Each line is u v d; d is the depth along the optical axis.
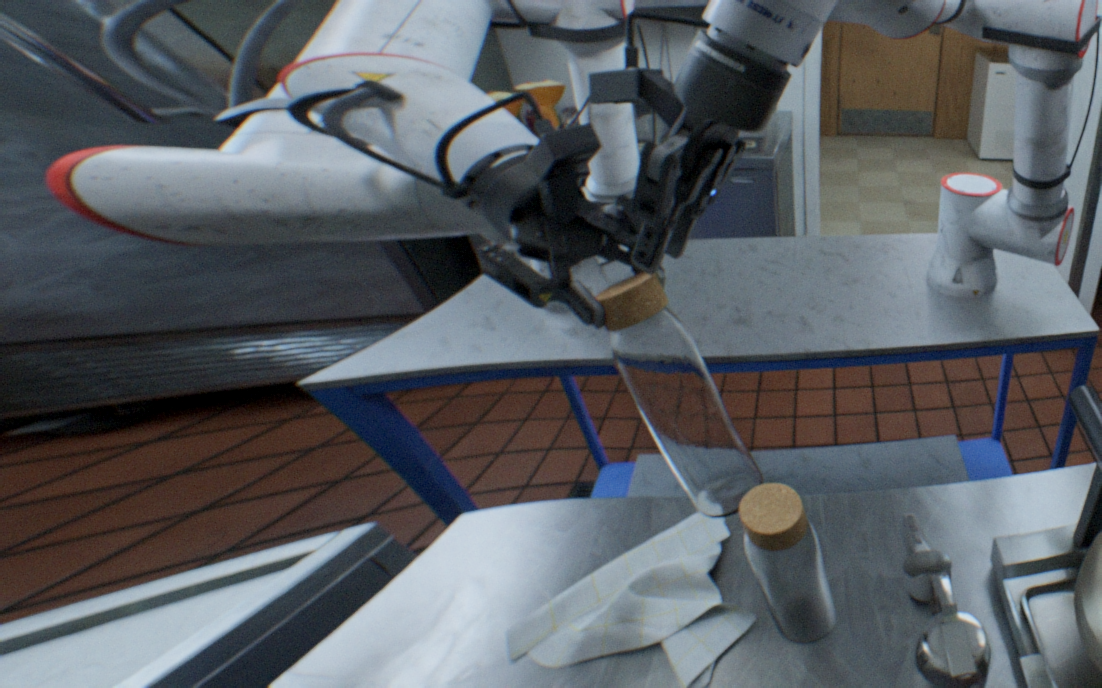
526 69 1.840
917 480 1.396
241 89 0.421
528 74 1.850
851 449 1.450
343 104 0.317
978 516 0.680
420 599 0.454
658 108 0.332
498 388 1.661
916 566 0.582
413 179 0.400
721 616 0.473
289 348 1.446
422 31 0.482
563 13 0.609
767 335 0.892
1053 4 0.719
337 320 1.433
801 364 0.883
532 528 0.514
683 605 0.471
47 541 1.265
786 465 1.351
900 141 5.035
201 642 0.433
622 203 0.421
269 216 0.374
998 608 0.562
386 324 1.474
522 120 1.917
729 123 0.328
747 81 0.322
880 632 0.509
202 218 0.366
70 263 1.250
